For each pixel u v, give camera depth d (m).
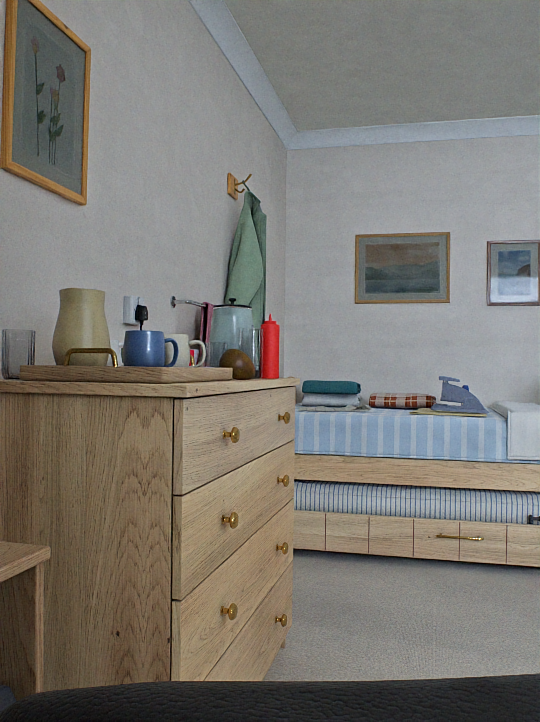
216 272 2.812
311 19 2.713
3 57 1.390
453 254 3.874
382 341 3.971
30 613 0.956
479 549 2.873
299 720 0.139
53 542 1.202
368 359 3.990
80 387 1.178
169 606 1.145
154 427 1.155
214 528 1.316
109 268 1.877
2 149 1.386
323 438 3.049
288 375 4.110
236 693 0.150
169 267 2.308
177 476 1.145
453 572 2.876
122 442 1.170
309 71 3.202
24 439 1.219
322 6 2.611
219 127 2.824
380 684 0.158
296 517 3.076
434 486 3.090
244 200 2.947
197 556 1.220
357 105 3.612
